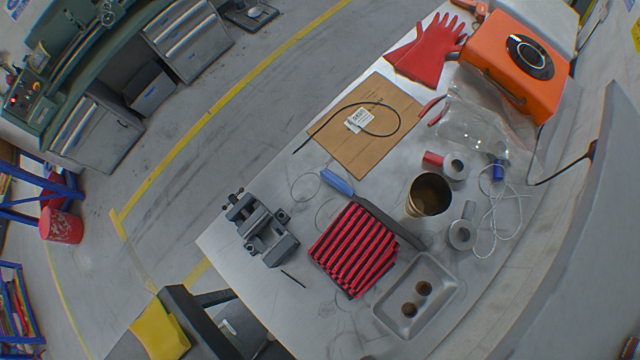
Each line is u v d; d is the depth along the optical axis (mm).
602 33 487
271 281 625
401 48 748
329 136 705
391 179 651
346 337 560
